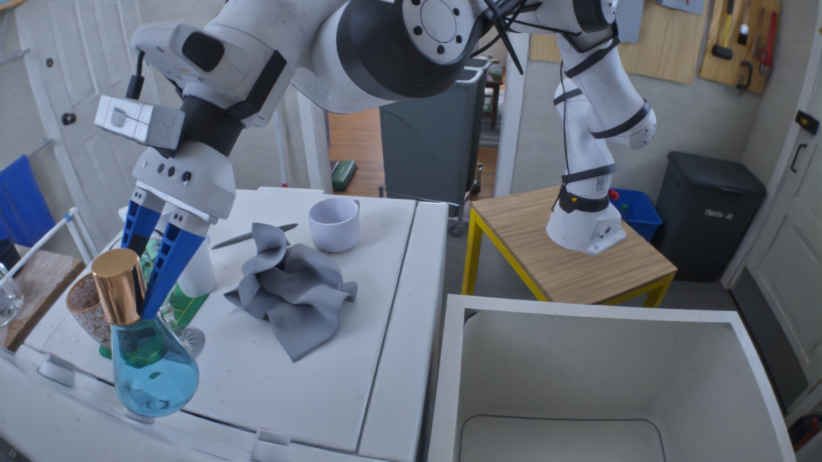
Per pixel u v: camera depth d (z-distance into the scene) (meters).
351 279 0.621
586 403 0.763
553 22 0.520
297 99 1.962
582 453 0.724
